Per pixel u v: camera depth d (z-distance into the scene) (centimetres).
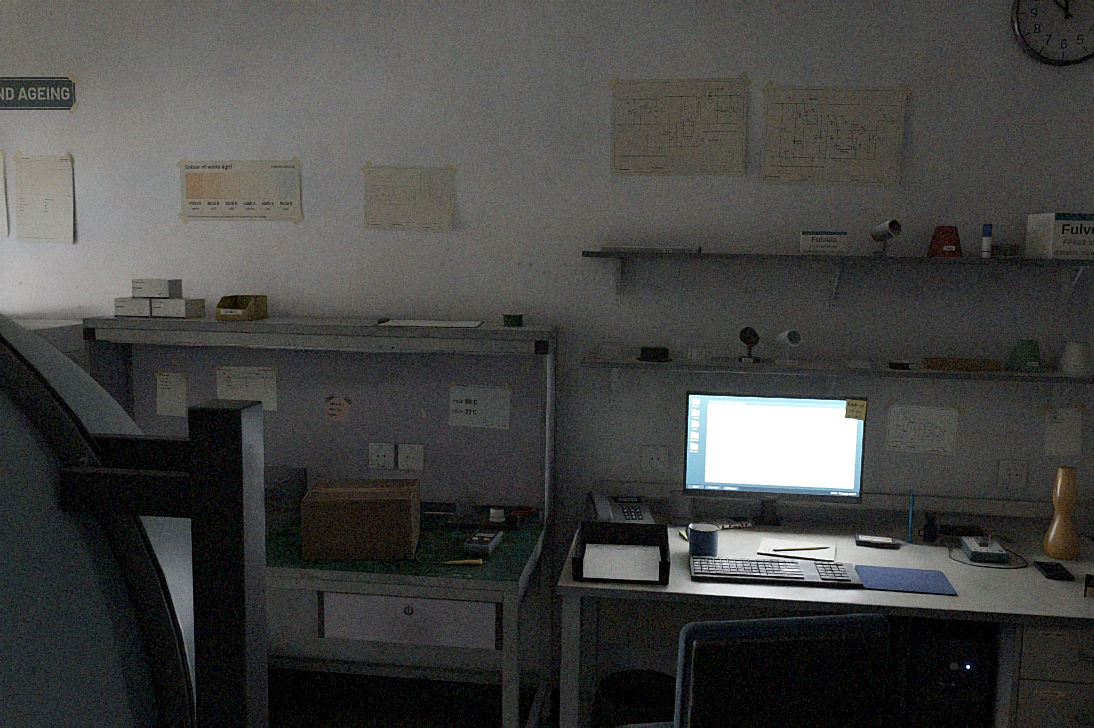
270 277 328.8
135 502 90.9
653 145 307.2
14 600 84.0
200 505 87.4
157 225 332.0
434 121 315.5
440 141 316.0
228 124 324.6
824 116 299.6
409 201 319.4
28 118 333.6
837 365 294.1
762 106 301.8
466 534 288.7
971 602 242.2
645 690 304.9
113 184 332.3
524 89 310.6
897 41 294.5
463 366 318.0
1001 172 294.9
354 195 321.8
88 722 88.0
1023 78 291.1
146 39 324.9
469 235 318.3
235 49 321.4
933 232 299.5
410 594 253.0
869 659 189.8
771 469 298.0
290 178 323.8
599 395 318.8
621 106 307.1
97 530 95.0
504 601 249.8
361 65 316.5
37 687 83.8
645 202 309.8
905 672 259.6
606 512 295.8
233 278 330.6
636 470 320.1
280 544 276.0
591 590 248.4
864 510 311.9
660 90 305.1
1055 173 293.0
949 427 305.5
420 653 337.4
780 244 305.8
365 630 256.4
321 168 322.2
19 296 341.6
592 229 312.9
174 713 97.0
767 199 304.8
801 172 302.2
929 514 297.0
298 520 300.3
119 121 329.5
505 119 312.5
